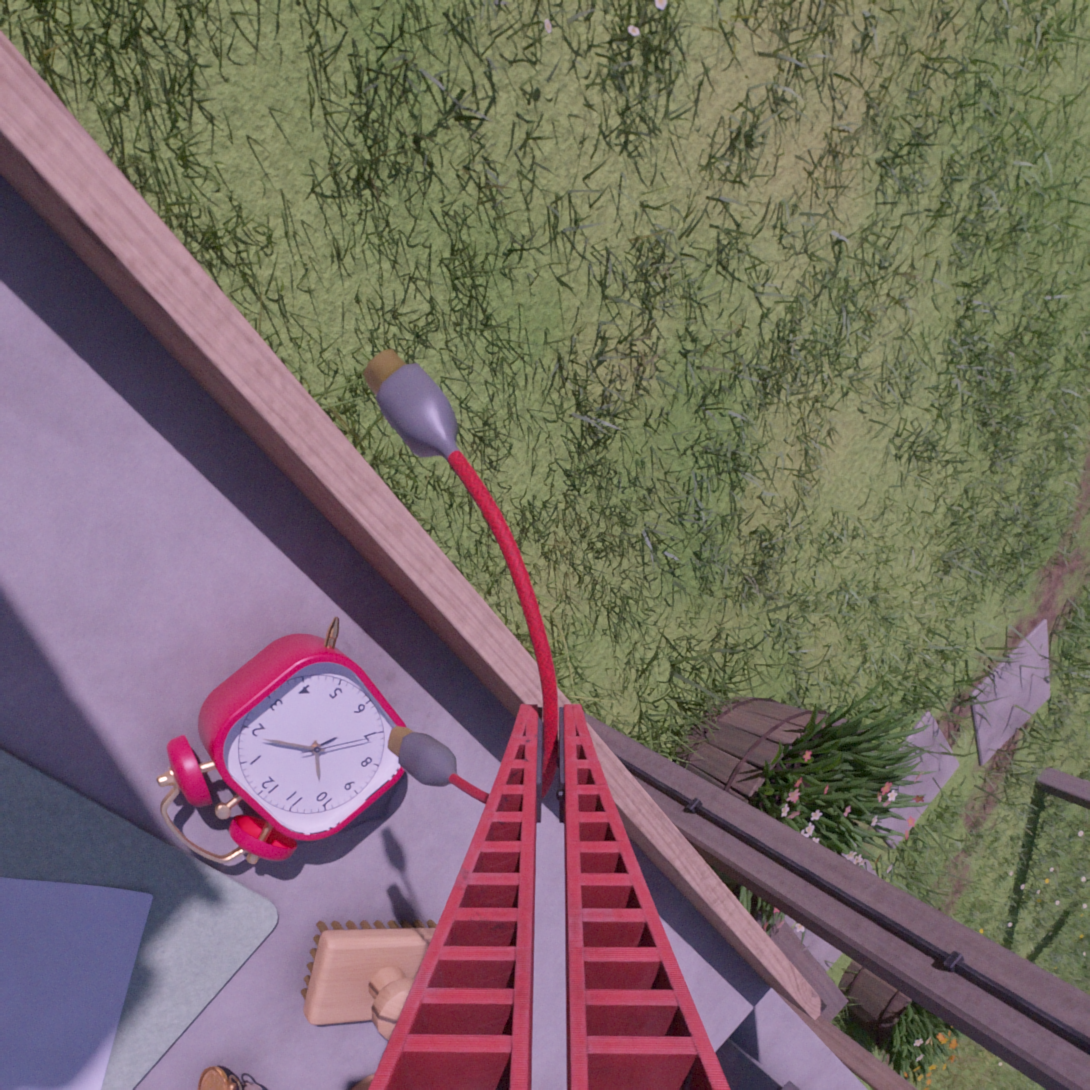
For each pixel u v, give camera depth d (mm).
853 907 746
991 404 2427
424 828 554
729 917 676
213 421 381
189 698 433
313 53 1243
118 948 472
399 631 478
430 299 1502
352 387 1503
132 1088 522
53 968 457
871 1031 3567
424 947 558
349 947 524
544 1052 743
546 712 173
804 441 2108
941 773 3273
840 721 2184
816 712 2031
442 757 259
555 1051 751
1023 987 632
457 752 540
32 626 381
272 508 411
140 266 289
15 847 418
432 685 506
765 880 813
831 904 759
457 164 1419
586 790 158
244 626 431
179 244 292
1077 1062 588
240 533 409
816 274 1898
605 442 1808
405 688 498
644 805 558
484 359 1606
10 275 322
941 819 3413
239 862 493
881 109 1787
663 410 1846
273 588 430
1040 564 2972
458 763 544
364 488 364
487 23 1330
